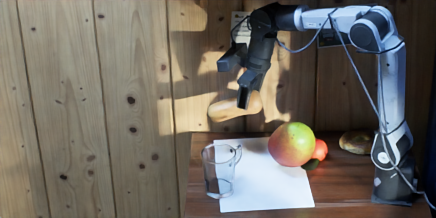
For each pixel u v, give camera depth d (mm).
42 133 2291
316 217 1939
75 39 2149
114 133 2284
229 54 2033
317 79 2187
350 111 2229
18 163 2342
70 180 2365
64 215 2426
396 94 1850
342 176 2070
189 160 2154
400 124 1898
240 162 2133
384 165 1920
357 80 2183
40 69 2195
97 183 2367
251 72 2014
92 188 2376
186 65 2176
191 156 2164
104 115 2269
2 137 2301
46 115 2263
